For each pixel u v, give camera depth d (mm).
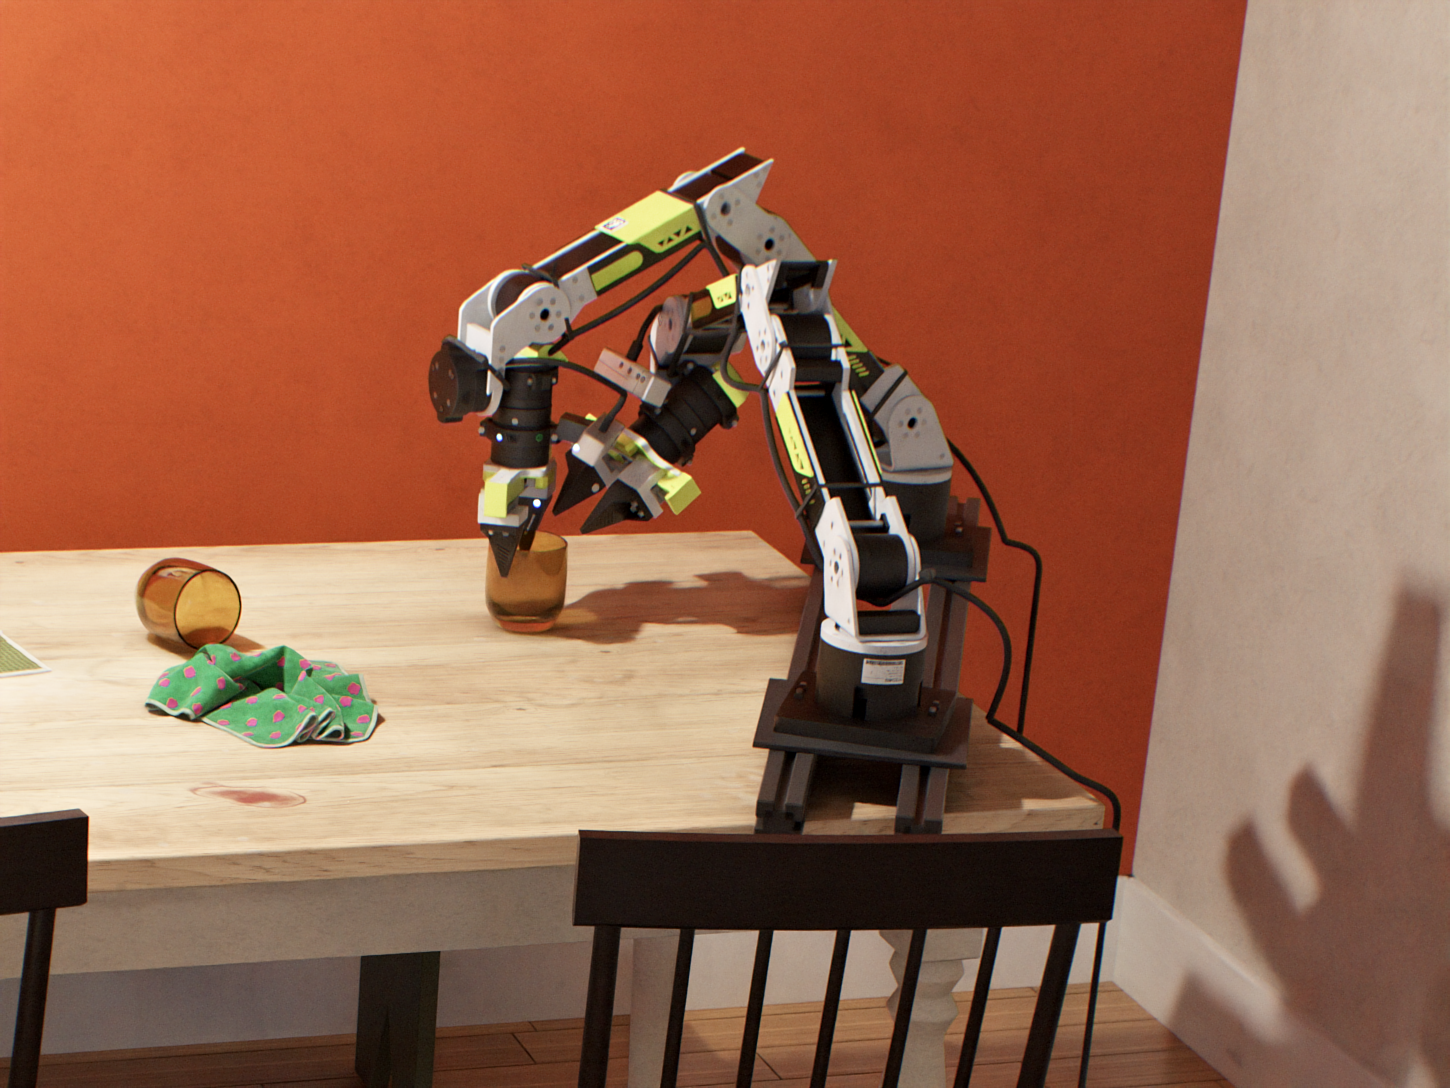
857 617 3556
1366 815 4695
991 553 5008
